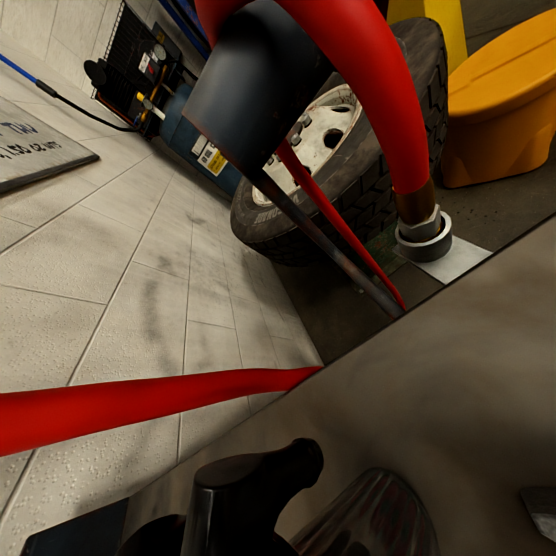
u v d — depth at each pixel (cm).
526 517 5.9
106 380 34.1
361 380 10.6
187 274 72.9
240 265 116.3
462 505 6.8
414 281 84.5
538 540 5.7
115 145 113.8
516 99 53.0
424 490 7.6
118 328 41.8
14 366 28.0
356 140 35.1
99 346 37.0
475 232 75.8
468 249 12.3
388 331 10.6
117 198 76.4
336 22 5.4
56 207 53.0
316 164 47.9
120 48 129.1
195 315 60.6
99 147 97.3
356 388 10.7
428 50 31.8
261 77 8.3
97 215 61.9
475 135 65.4
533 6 94.1
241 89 8.5
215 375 9.6
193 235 100.6
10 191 47.0
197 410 41.1
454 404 7.9
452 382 8.2
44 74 115.5
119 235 62.4
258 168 11.7
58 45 129.3
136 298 50.2
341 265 20.6
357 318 96.2
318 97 60.7
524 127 59.8
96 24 128.9
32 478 22.9
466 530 6.6
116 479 27.2
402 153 7.5
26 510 21.4
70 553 19.1
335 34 5.6
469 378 7.9
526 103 54.4
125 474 28.1
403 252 14.3
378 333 11.0
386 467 8.6
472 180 80.6
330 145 52.0
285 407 13.3
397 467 8.3
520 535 5.9
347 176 34.0
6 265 35.9
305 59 8.4
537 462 6.2
